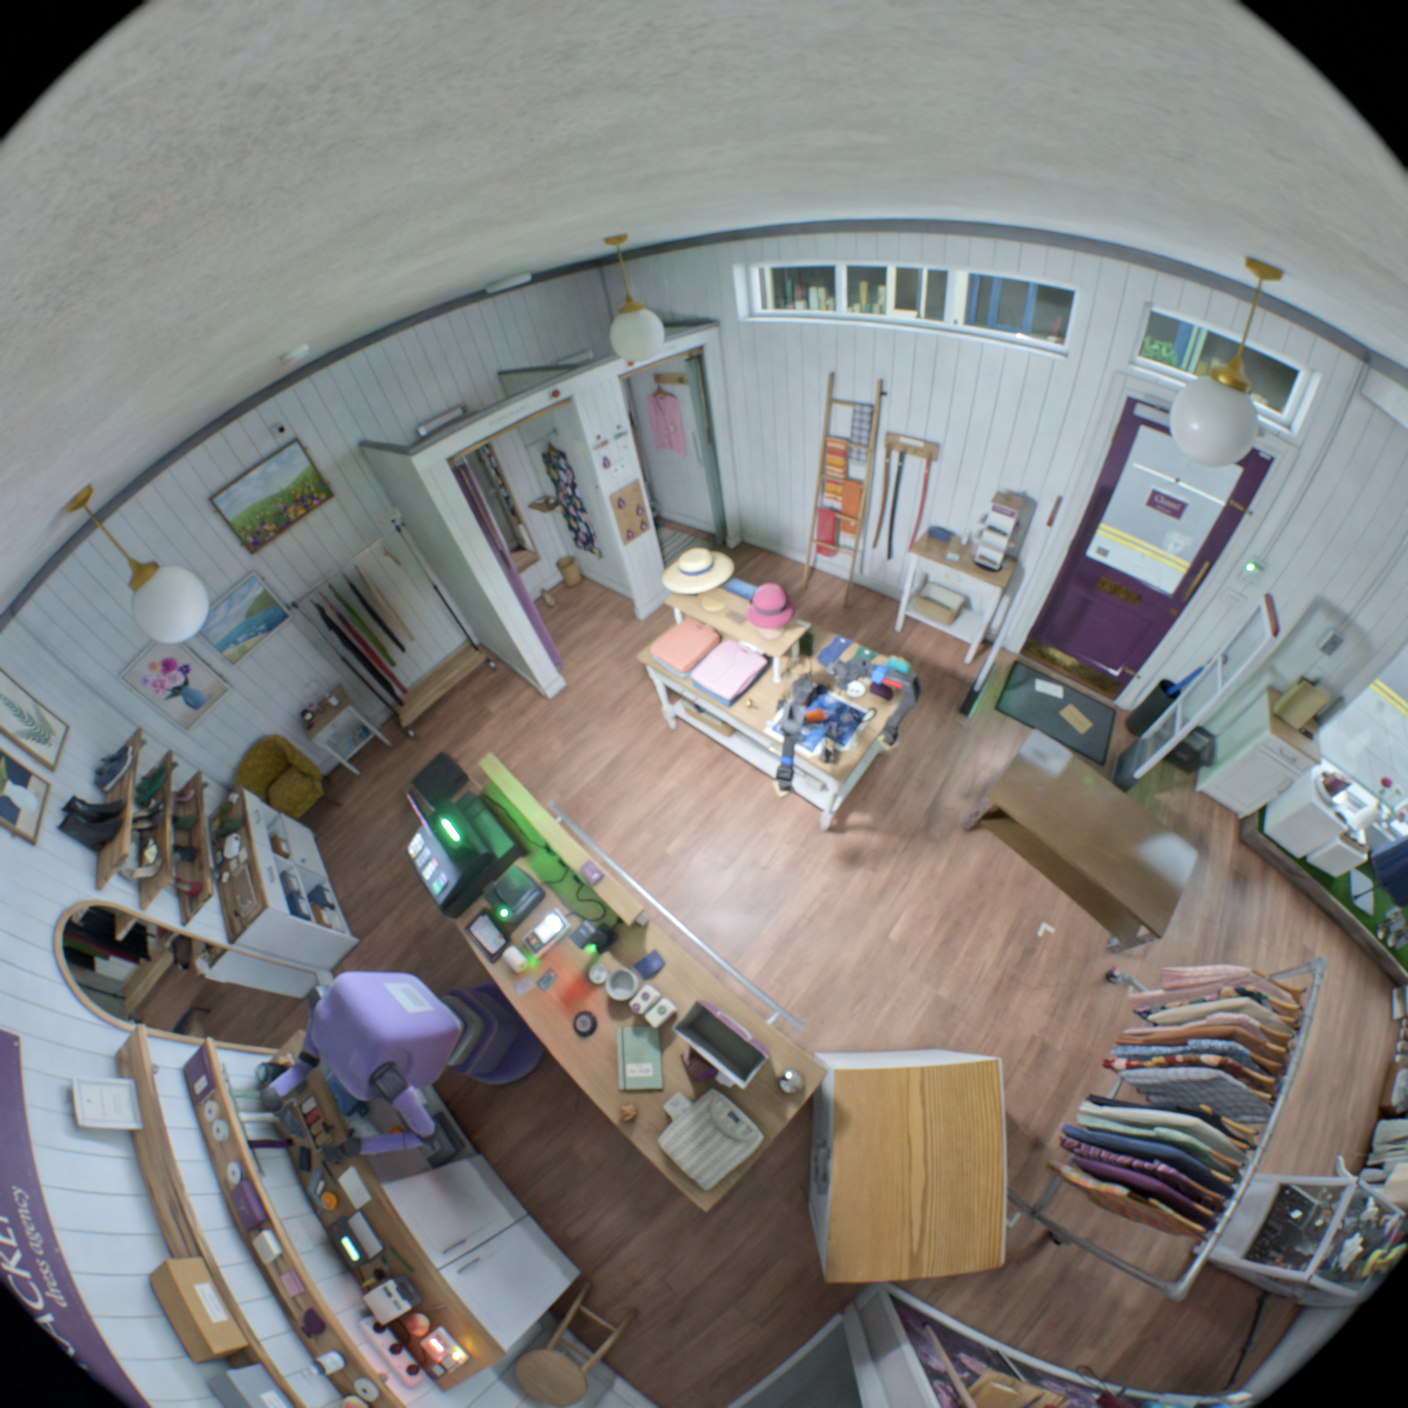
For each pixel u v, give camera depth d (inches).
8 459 5.94
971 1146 41.73
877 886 94.56
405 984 62.51
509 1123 73.54
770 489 153.18
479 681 155.41
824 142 14.07
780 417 128.85
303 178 5.65
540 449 138.89
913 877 94.14
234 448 78.94
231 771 112.21
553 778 125.60
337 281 19.02
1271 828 68.94
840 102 8.73
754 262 94.90
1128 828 73.52
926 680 125.96
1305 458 40.60
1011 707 115.27
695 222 54.64
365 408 99.69
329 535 109.88
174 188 2.79
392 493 112.87
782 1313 45.71
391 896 109.31
